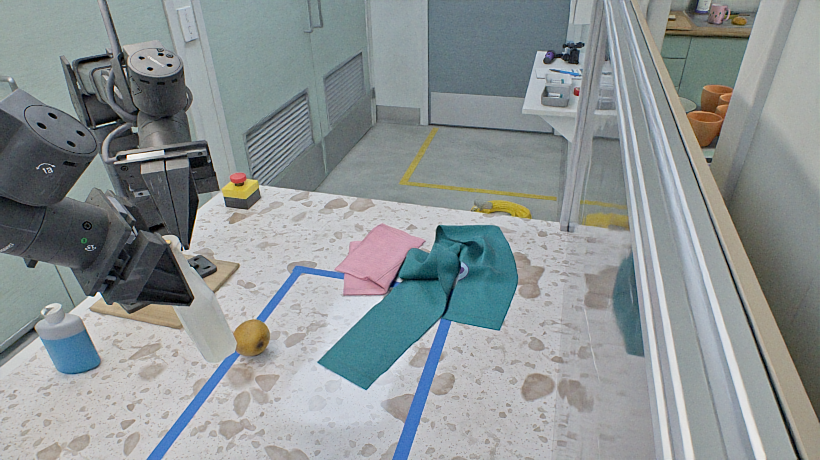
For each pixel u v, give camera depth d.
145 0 1.772
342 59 3.458
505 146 3.827
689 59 2.980
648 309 0.149
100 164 1.673
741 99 0.370
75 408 0.840
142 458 0.762
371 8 3.849
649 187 0.184
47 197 0.424
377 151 3.790
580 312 0.597
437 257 1.108
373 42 3.976
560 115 1.755
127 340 0.969
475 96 3.993
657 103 0.258
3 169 0.401
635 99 0.264
